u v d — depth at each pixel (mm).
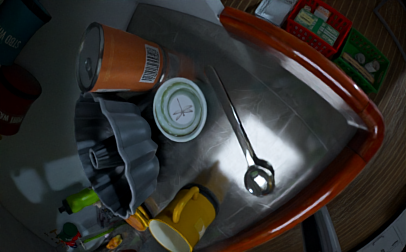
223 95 184
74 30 171
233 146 196
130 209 196
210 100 200
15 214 171
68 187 381
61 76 203
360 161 92
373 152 82
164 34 216
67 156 323
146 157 203
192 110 207
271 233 152
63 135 280
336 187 108
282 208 167
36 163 229
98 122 312
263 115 170
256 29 124
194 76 205
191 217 180
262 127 173
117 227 398
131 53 162
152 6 217
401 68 334
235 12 129
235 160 198
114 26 232
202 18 177
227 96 182
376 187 558
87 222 650
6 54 61
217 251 213
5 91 79
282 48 119
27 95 113
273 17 791
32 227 249
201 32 186
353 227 657
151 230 186
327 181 120
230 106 181
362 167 91
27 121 173
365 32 466
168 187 275
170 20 205
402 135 404
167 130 224
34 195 244
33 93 125
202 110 192
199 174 232
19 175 182
